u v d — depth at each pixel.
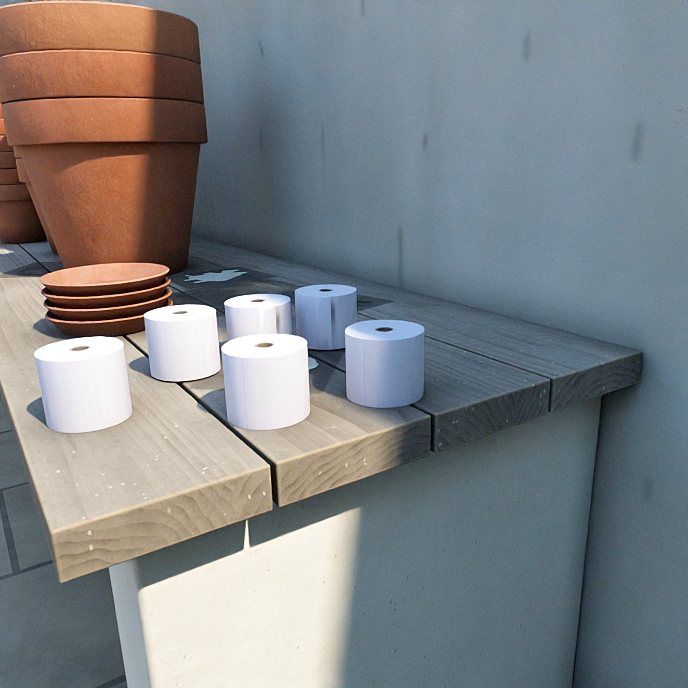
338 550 0.518
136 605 0.440
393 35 0.869
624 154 0.613
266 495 0.417
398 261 0.951
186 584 0.445
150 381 0.575
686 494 0.621
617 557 0.705
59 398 0.461
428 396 0.523
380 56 0.901
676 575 0.647
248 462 0.417
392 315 0.792
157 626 0.440
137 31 0.928
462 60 0.769
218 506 0.398
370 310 0.821
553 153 0.682
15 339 0.725
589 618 0.756
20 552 1.163
